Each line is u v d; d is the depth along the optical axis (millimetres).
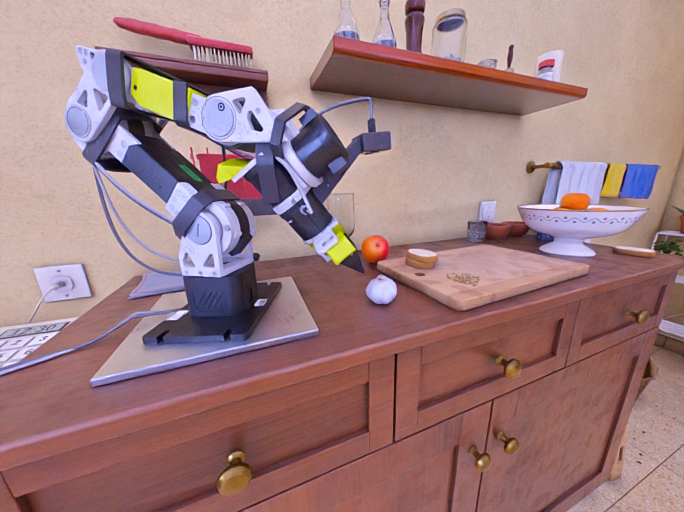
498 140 929
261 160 278
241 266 369
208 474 285
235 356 289
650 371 1149
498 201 1001
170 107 287
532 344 477
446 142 846
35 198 511
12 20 448
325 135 266
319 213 323
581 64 997
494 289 410
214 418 264
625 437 823
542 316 453
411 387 367
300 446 325
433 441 418
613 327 592
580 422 651
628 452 998
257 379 256
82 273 561
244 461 299
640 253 642
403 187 825
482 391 437
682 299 1536
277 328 328
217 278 333
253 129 273
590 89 1049
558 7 890
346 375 317
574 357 536
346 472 357
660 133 1330
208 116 272
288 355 288
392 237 854
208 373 262
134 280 559
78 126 309
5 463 193
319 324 354
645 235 1533
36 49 466
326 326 348
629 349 640
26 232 518
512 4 818
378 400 348
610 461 793
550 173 999
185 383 249
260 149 276
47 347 315
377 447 369
